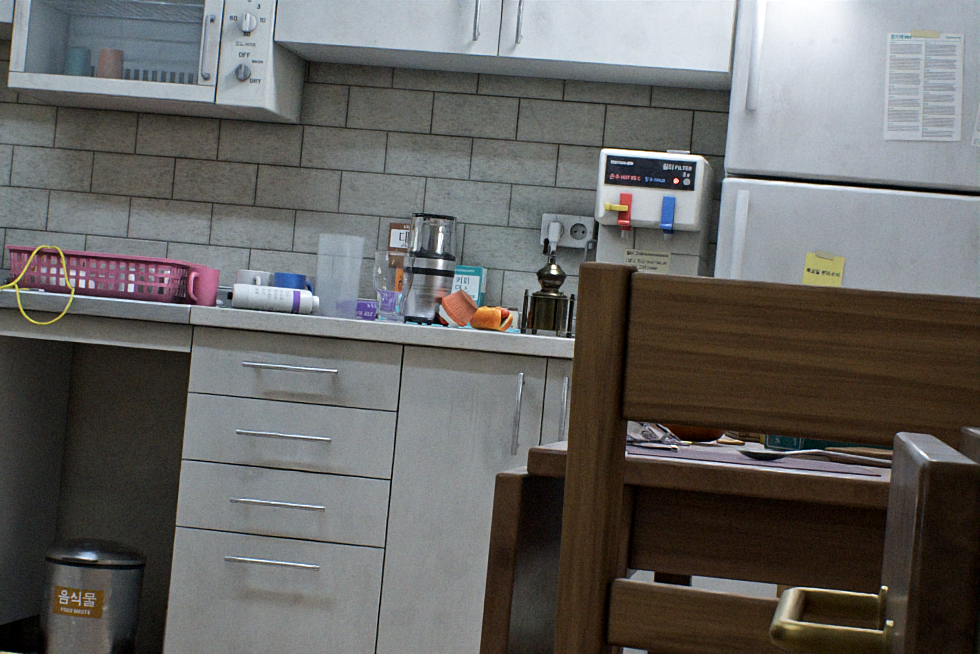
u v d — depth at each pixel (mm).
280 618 4789
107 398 5449
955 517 610
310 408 4790
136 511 5431
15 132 5491
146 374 5436
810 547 1963
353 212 5356
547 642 2235
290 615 4785
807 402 1490
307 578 4782
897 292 1469
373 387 4771
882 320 1471
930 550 611
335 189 5364
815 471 1983
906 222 4477
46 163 5477
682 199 4834
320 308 5145
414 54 5085
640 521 1987
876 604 857
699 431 2446
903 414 1467
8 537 5148
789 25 4523
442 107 5330
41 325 4891
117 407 5445
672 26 4935
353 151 5360
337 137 5367
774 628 743
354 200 5357
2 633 5475
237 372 4817
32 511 5286
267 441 4803
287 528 4791
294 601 4785
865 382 1476
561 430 4662
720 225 4537
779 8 4527
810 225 4506
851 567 1957
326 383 4786
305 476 4788
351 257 5354
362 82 5361
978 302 1448
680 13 4933
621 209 4833
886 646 727
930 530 611
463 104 5322
